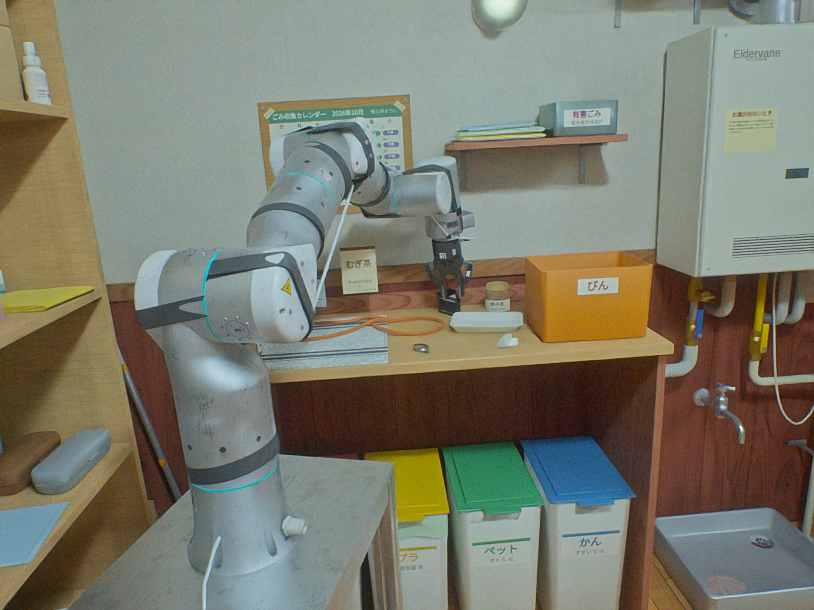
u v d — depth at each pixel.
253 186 1.570
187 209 1.576
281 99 1.517
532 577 1.475
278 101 1.513
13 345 1.069
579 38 1.518
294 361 1.264
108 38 1.457
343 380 1.719
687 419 1.815
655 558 1.809
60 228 1.020
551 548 1.465
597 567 1.476
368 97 1.521
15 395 1.094
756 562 1.713
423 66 1.515
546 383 1.757
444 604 1.485
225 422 0.707
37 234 1.021
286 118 1.523
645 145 1.598
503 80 1.535
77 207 1.013
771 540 1.801
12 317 0.858
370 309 1.653
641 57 1.538
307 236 0.754
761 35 1.295
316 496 0.915
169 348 0.692
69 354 1.080
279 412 1.730
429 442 1.786
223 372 0.704
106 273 1.608
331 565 0.756
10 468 0.959
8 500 0.946
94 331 1.071
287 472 0.991
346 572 0.758
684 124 1.448
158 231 1.587
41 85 0.928
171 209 1.574
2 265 1.031
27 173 0.993
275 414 1.668
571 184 1.615
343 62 1.502
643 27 1.519
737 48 1.299
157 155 1.536
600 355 1.246
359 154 0.934
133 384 1.652
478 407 1.765
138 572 0.761
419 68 1.516
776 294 1.724
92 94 1.488
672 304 1.714
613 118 1.424
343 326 1.508
